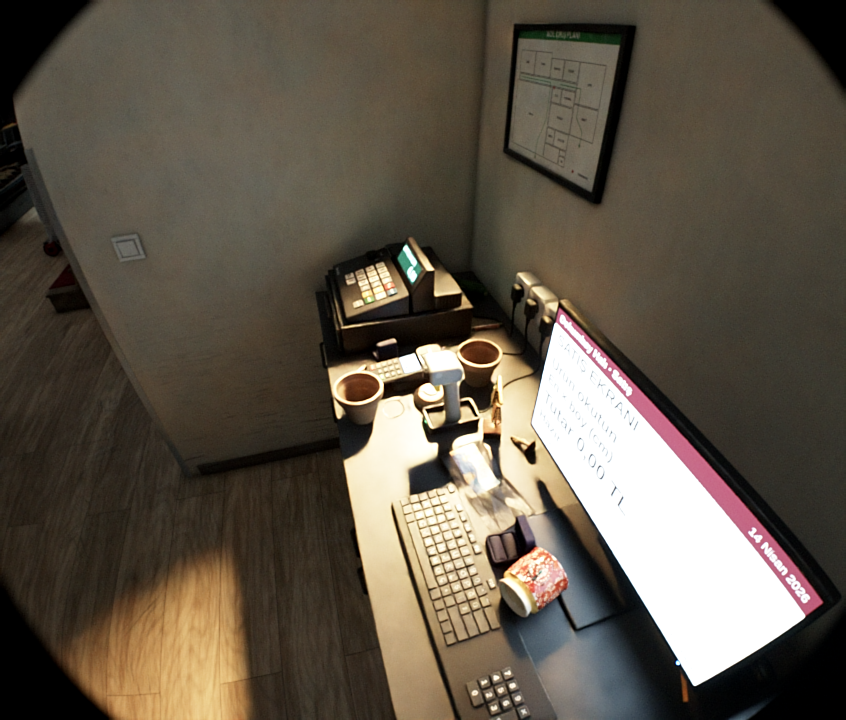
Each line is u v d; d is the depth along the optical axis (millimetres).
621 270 841
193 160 1167
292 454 2015
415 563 743
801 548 359
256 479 1926
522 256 1236
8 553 1525
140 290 1345
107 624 1374
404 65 1177
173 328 1462
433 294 1196
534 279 1163
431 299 1204
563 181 943
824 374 485
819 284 474
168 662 1300
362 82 1175
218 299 1450
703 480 465
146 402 1609
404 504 832
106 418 2196
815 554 513
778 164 493
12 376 2446
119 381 2435
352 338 1189
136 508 1776
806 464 523
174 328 1464
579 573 728
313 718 1205
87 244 1204
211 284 1410
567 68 850
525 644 647
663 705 561
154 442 2078
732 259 594
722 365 645
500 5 1060
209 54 1019
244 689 1258
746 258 570
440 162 1385
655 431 534
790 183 483
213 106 1099
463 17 1136
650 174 715
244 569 1591
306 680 1295
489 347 1127
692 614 503
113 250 1242
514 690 579
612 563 740
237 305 1484
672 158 661
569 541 777
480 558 751
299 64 1100
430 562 745
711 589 468
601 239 883
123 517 1737
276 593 1524
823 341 481
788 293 518
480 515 832
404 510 822
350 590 1544
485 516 830
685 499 497
